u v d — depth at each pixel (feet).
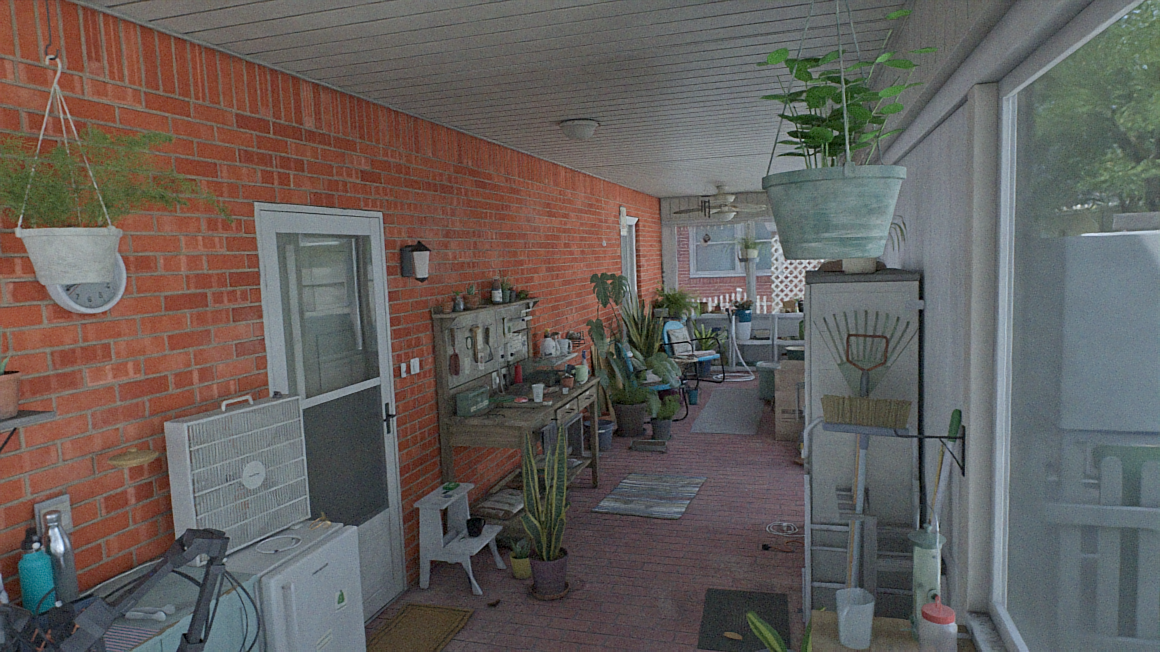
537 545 13.053
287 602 7.952
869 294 9.411
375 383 12.545
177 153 8.595
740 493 18.056
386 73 10.756
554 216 21.573
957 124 7.180
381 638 11.704
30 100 6.965
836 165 3.906
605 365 26.127
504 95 12.517
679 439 23.474
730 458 21.115
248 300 9.674
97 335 7.606
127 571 7.877
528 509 13.186
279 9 7.909
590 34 9.246
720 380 33.565
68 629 5.365
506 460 17.974
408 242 13.598
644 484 18.993
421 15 8.282
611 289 23.545
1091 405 4.458
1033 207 5.553
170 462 7.951
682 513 16.771
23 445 6.886
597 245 26.042
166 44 8.459
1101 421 4.310
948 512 7.790
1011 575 6.229
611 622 11.983
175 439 7.873
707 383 33.148
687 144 19.118
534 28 8.914
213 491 8.126
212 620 5.569
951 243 7.518
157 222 8.321
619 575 13.736
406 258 13.423
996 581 6.293
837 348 8.822
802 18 8.937
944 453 7.646
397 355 13.202
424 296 14.158
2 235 6.712
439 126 14.790
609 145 18.752
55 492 7.167
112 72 7.794
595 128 16.145
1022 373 5.868
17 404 6.399
